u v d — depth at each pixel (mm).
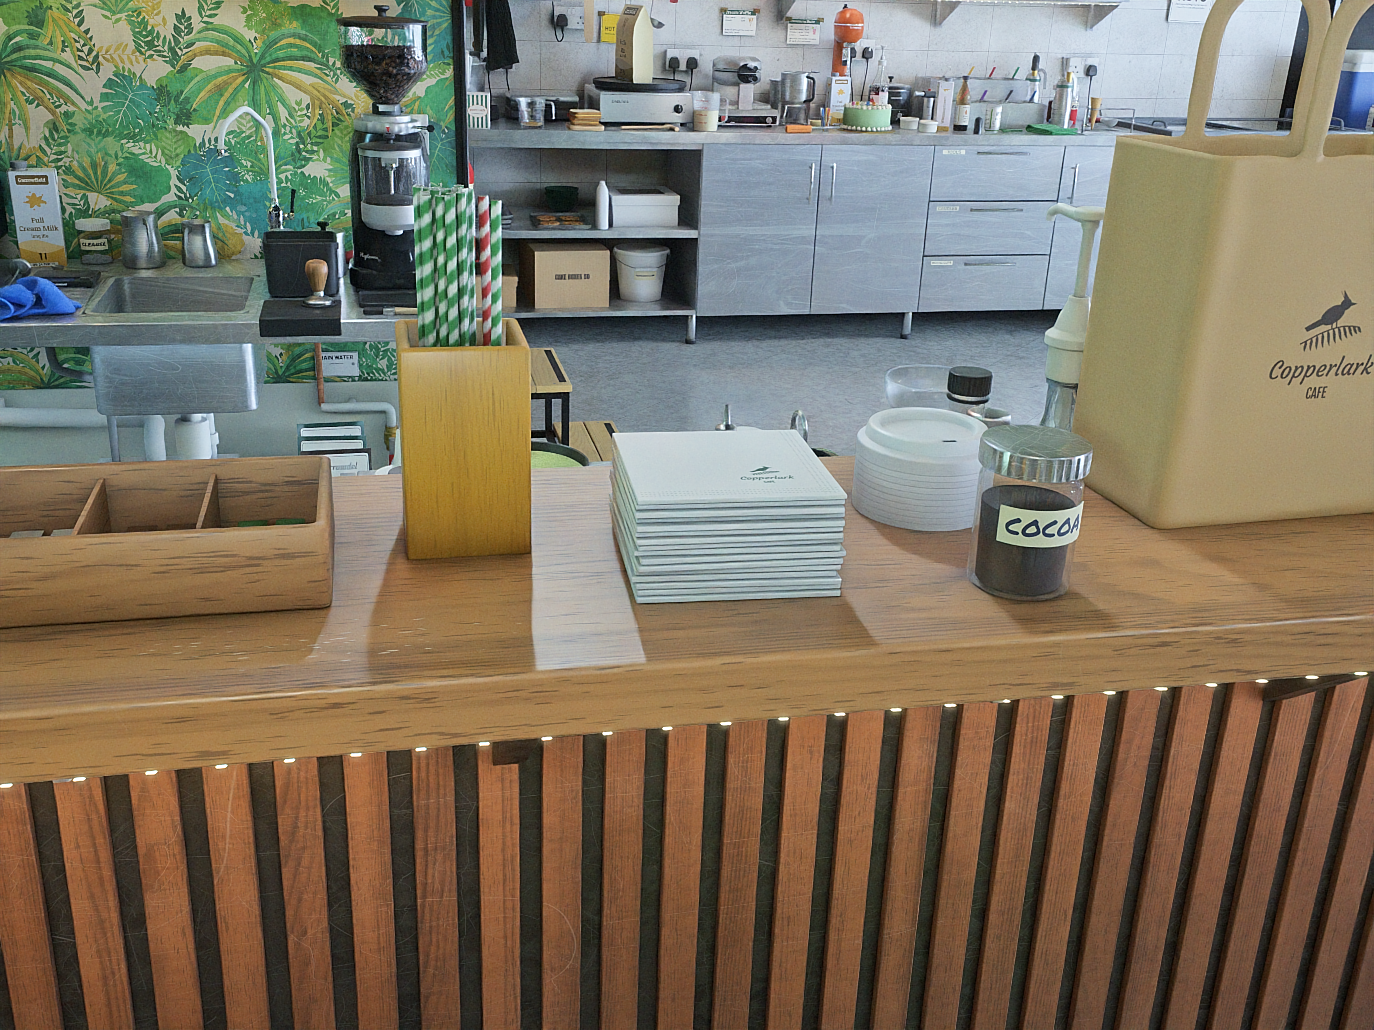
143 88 2950
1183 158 852
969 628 756
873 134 5680
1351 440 921
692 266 5839
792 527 767
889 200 5816
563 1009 1071
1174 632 768
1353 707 1131
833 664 727
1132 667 771
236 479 829
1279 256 853
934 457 875
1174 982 1205
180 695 658
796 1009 1123
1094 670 766
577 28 5906
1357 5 805
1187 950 1193
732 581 776
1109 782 1112
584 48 5983
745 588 779
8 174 2847
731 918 1074
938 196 5856
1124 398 928
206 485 826
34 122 2931
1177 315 866
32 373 3115
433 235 784
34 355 3102
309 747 679
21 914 940
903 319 6116
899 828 1077
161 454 3094
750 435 862
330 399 3274
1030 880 1138
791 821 1052
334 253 2747
